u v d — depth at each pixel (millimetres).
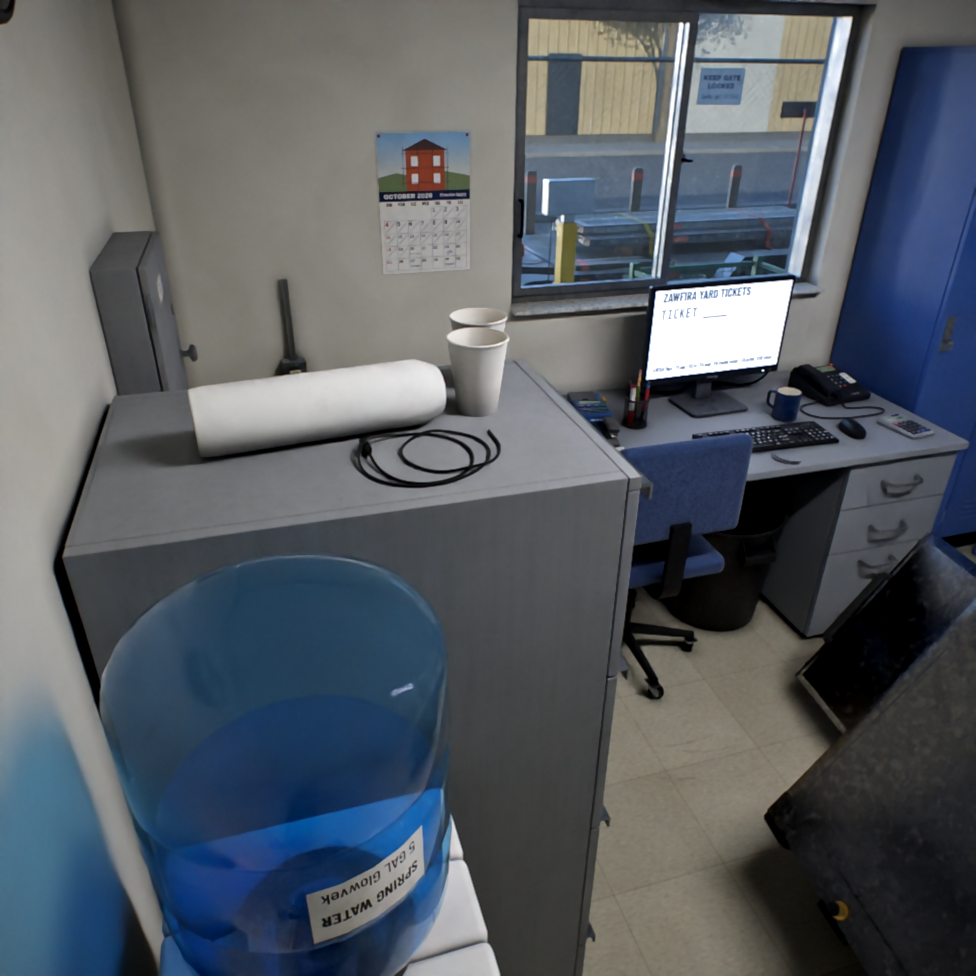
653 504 2075
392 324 2475
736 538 2525
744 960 1743
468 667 1027
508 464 985
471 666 1027
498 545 947
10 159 850
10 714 634
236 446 974
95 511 874
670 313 2466
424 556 923
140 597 840
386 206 2299
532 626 1025
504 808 1184
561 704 1112
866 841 1548
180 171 2105
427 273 2431
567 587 1011
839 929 1550
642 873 1929
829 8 2472
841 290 2914
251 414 962
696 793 2143
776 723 2375
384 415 1029
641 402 2455
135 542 818
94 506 883
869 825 1556
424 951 792
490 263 2474
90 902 773
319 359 2459
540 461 993
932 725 1531
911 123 2533
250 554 854
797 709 2428
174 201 2135
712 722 2377
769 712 2415
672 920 1824
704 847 1995
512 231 2447
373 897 598
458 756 1101
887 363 2764
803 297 2880
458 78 2197
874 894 1494
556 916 1363
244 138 2112
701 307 2493
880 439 2450
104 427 1075
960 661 1536
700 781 2180
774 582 2825
